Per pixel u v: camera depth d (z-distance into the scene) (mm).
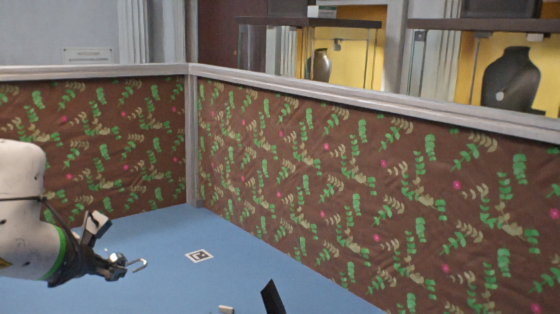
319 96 1343
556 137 877
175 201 2034
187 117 1965
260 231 1732
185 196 2061
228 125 1799
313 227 1501
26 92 1576
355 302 1358
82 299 1325
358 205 1339
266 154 1639
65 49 3164
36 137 1626
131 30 3129
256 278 1469
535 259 977
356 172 1327
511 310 1032
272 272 1509
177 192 2031
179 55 3242
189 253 1614
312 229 1506
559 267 943
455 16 1701
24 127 1595
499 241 1032
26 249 778
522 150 967
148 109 1864
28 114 1595
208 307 1309
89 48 3267
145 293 1366
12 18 2946
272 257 1607
